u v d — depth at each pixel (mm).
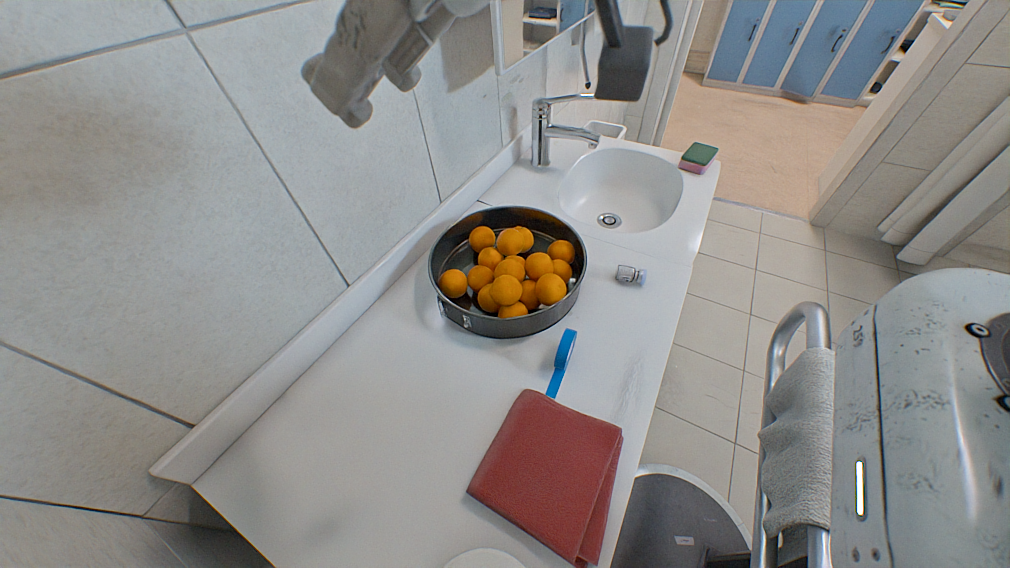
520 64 794
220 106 337
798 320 679
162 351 364
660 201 940
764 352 1394
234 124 352
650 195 967
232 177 366
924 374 182
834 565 179
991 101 1301
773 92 2999
